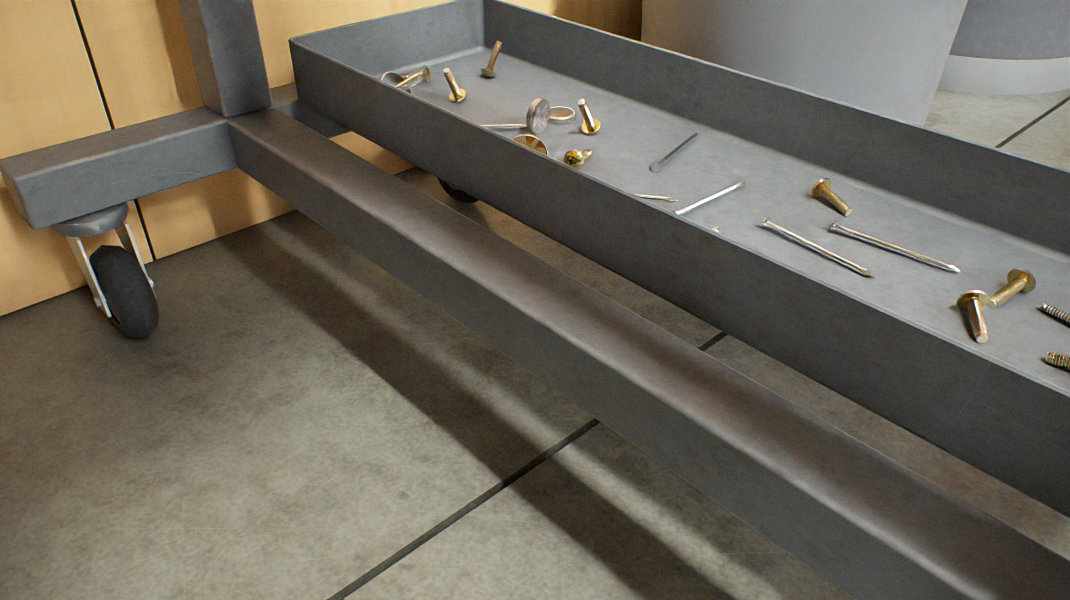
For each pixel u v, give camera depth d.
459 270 0.428
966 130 0.941
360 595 0.426
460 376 0.574
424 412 0.543
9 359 0.589
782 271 0.338
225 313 0.637
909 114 0.777
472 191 0.488
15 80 0.569
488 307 0.421
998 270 0.420
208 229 0.721
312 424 0.533
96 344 0.604
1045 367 0.355
